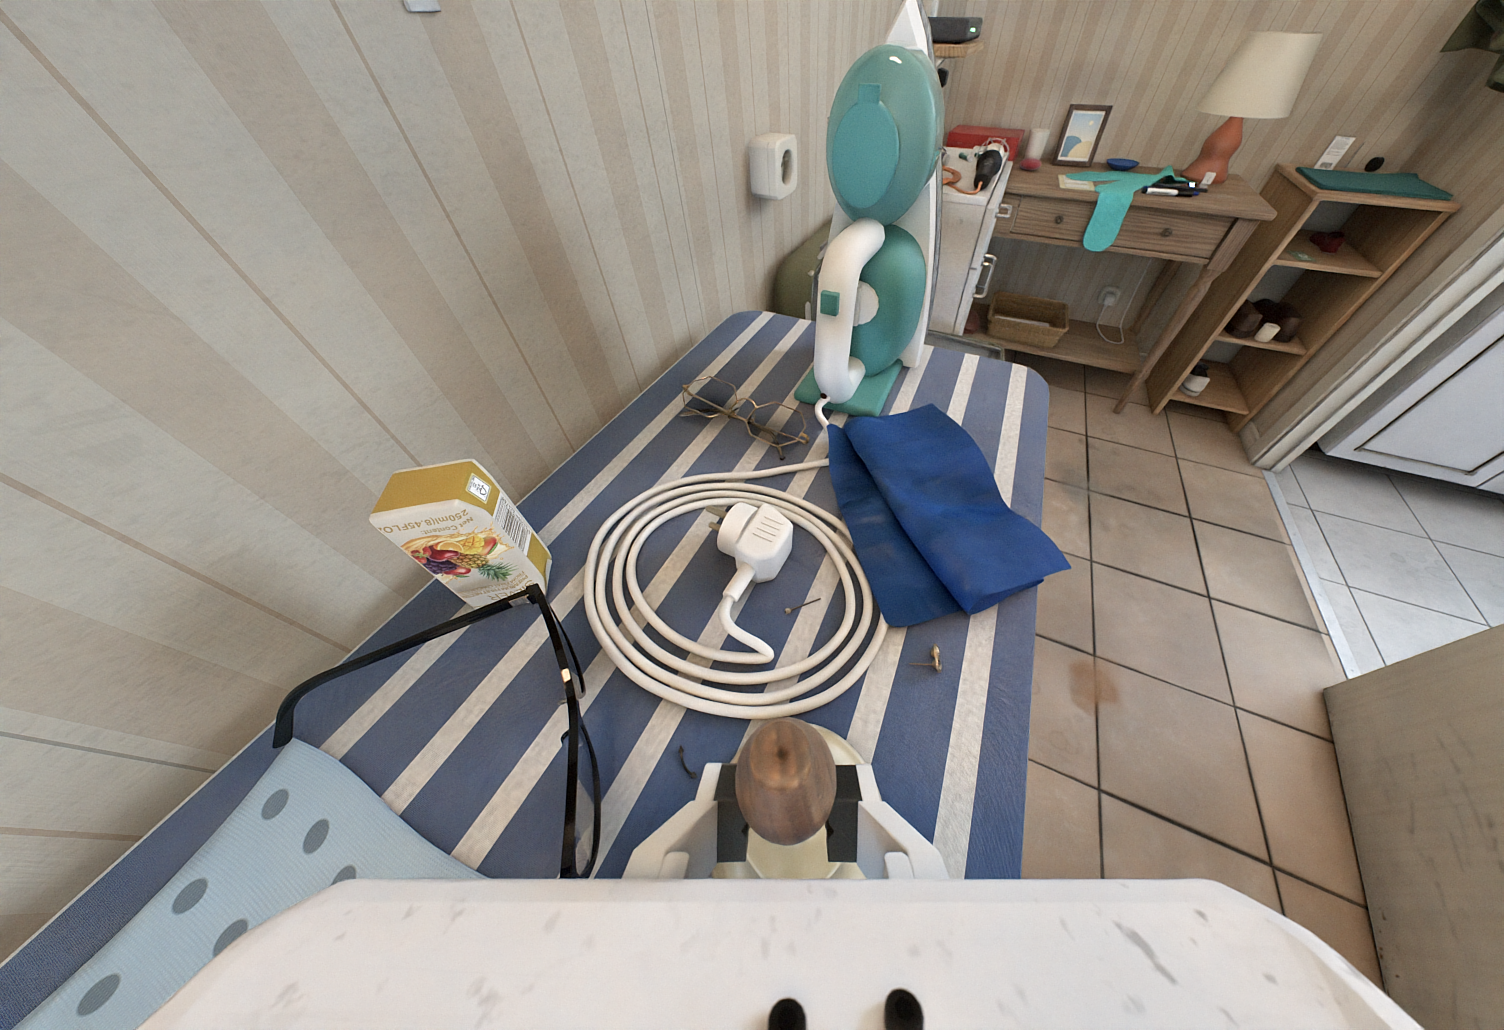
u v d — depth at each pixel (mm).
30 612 183
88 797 212
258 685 259
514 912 83
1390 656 1109
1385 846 805
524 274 337
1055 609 1196
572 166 347
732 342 502
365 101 231
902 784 215
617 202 397
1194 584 1248
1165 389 1721
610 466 366
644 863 101
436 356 297
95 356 180
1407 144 1311
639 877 98
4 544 174
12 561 176
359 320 254
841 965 75
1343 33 1228
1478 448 1308
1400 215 1256
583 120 345
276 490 242
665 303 497
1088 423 1735
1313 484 1511
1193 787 922
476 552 231
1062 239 1460
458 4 255
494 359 334
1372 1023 67
